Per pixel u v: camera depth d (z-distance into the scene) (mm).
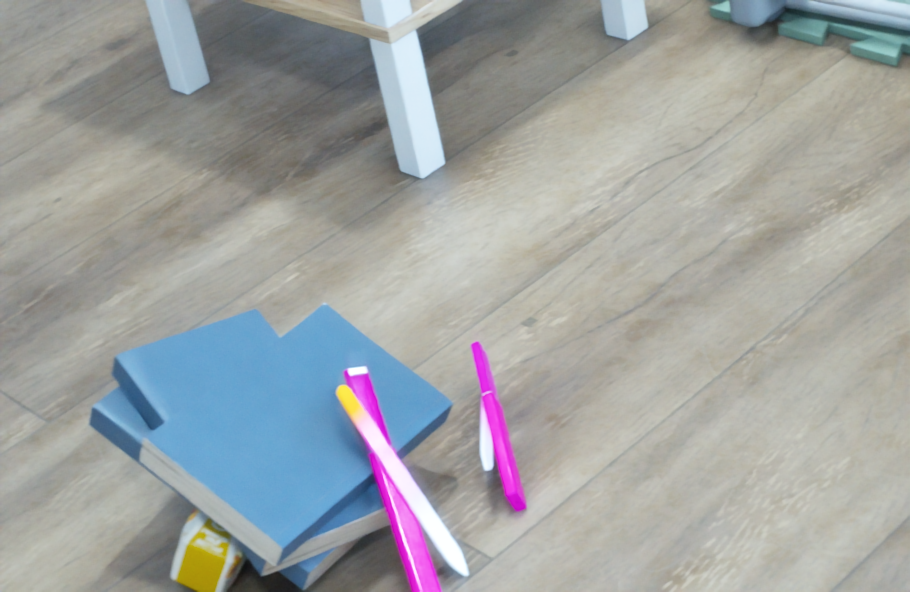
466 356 1411
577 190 1570
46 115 1870
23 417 1453
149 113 1830
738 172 1546
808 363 1327
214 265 1581
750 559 1179
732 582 1166
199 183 1699
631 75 1711
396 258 1537
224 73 1869
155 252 1616
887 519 1184
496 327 1433
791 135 1577
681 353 1364
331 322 1296
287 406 1233
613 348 1385
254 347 1293
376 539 1262
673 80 1690
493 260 1508
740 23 1708
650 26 1782
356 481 1205
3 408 1468
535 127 1667
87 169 1761
